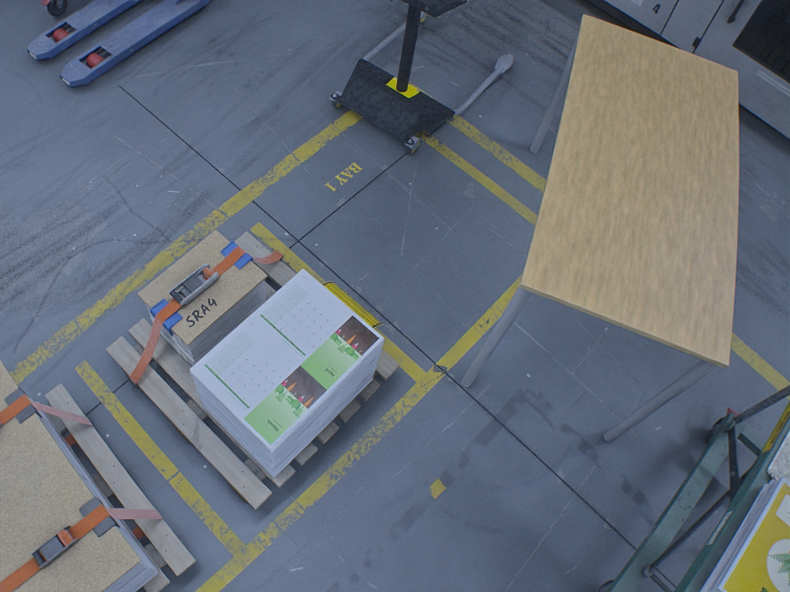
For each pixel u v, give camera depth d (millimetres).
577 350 2287
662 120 1871
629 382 2217
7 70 3095
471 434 2161
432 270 2466
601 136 1840
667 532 1776
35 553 1510
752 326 2295
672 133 1845
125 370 2167
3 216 2662
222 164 2741
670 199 1725
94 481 1997
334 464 2134
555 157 1804
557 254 1650
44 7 3326
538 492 2053
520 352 2294
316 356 1831
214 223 2599
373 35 3103
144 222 2616
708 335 1521
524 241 2514
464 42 3070
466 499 2058
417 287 2434
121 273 2508
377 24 3143
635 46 2036
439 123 2816
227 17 3201
